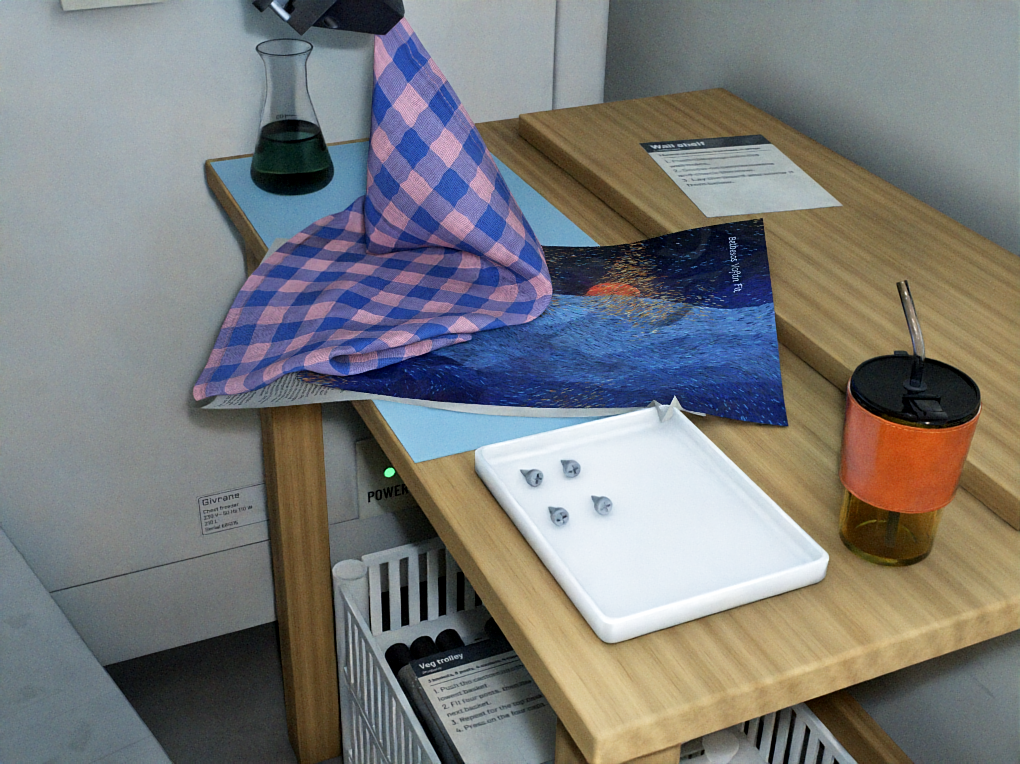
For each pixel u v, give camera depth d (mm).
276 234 951
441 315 832
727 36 1221
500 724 1086
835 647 594
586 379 785
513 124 1157
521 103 1290
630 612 605
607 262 917
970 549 657
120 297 1214
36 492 1273
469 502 681
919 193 1025
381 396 761
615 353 812
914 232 937
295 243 935
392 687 1019
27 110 1102
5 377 1205
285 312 851
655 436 731
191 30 1127
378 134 822
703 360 807
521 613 609
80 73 1106
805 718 1006
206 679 1446
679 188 996
